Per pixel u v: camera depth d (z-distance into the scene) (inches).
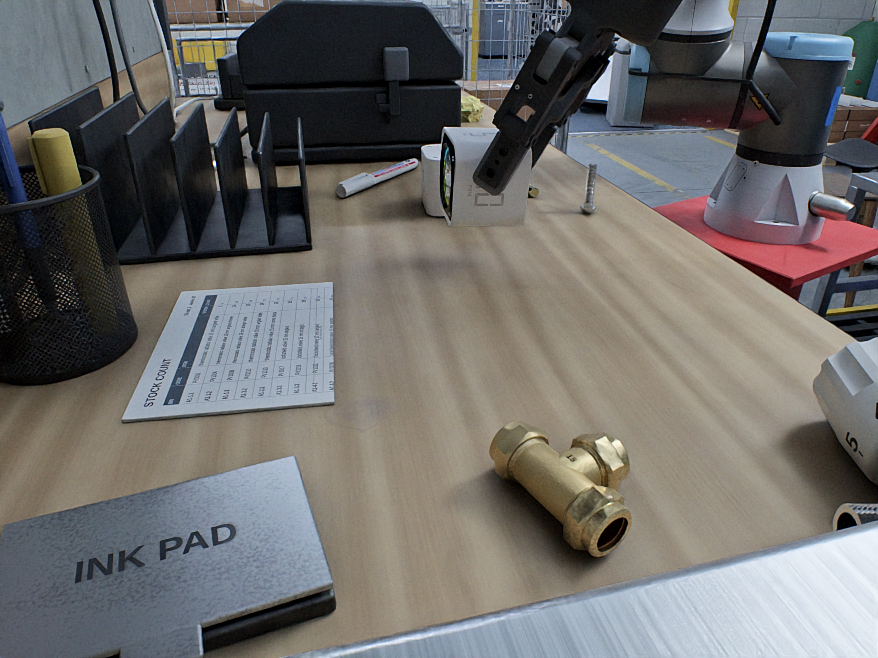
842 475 10.82
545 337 15.07
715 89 24.93
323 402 12.58
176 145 17.72
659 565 9.15
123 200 20.05
